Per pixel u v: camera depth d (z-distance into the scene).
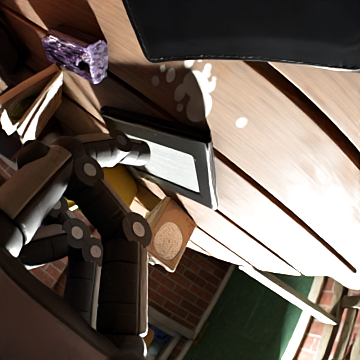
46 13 0.143
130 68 0.150
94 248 0.117
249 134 0.139
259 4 0.067
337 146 0.107
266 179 0.162
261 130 0.131
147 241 0.101
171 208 0.280
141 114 0.181
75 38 0.128
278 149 0.134
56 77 0.192
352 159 0.107
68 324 0.051
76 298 0.096
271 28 0.072
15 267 0.051
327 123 0.108
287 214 0.180
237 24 0.078
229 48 0.089
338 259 0.184
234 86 0.118
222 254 0.355
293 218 0.180
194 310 1.694
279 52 0.078
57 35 0.130
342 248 0.168
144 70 0.145
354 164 0.108
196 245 0.395
